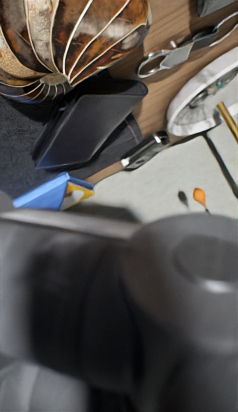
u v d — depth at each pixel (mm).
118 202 471
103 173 429
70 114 203
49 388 53
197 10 185
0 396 56
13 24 120
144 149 357
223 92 308
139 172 467
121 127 297
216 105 335
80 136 241
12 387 55
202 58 245
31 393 54
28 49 129
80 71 148
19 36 124
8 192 331
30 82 152
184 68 248
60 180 338
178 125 343
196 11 188
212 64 248
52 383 53
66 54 136
